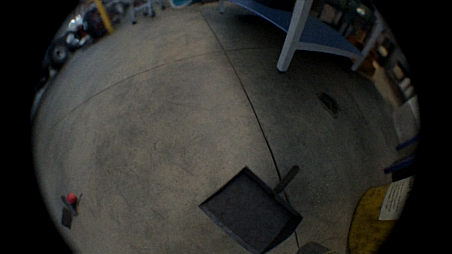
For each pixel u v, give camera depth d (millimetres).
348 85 675
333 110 563
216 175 443
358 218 274
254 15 1215
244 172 442
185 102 580
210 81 635
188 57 746
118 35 1304
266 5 789
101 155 463
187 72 674
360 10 804
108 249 257
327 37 555
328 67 749
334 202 367
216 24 1020
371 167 407
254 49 781
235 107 563
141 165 453
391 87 841
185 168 453
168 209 385
